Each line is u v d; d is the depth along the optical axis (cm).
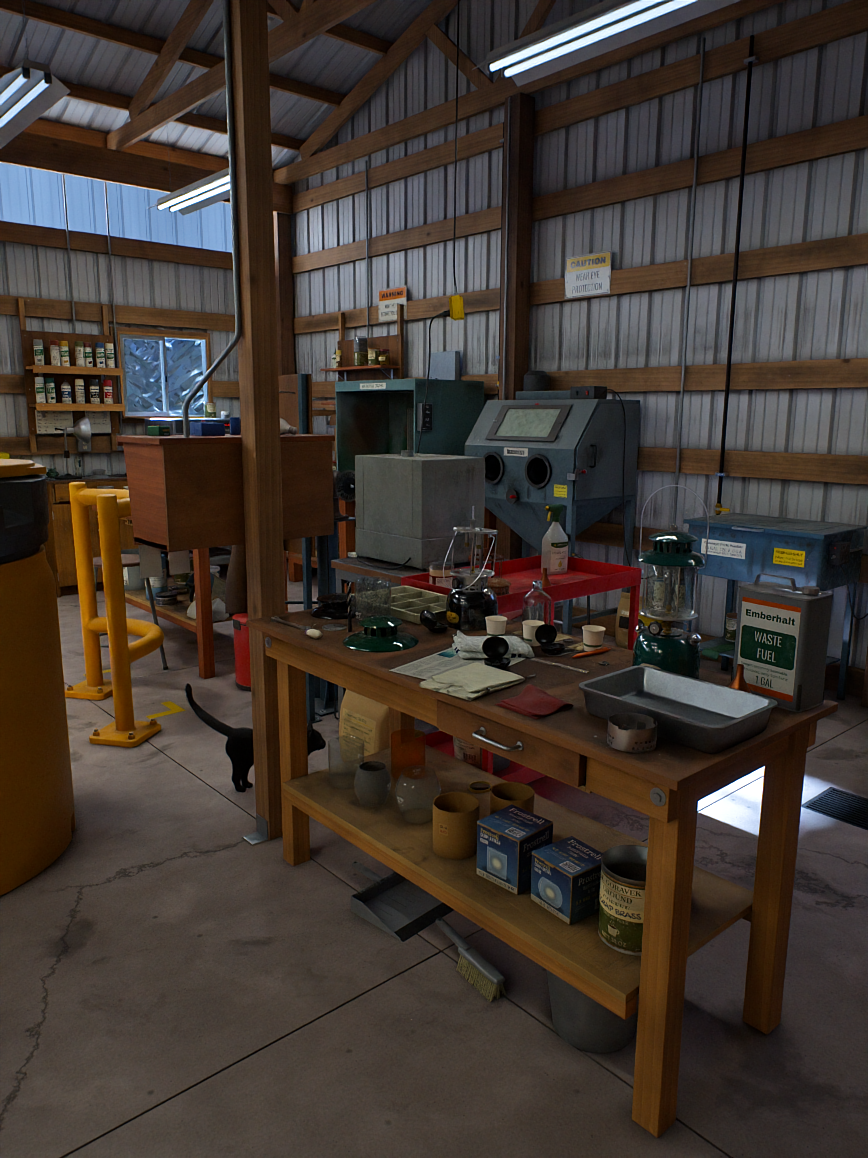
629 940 177.4
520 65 355.2
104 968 219.2
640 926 176.3
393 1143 167.2
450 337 632.6
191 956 224.2
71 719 396.3
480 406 600.5
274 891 254.9
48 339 654.6
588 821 236.1
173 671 470.3
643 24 317.4
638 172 491.6
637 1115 171.7
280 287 767.7
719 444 478.6
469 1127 171.0
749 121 442.8
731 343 457.4
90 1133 169.1
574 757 164.8
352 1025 199.3
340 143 702.6
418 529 331.0
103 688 430.5
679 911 160.3
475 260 603.4
